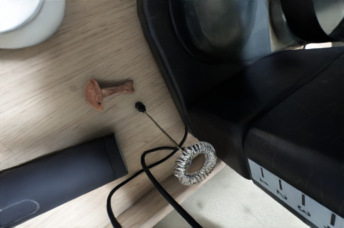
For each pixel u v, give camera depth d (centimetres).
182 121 24.9
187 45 17.5
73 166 15.2
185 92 19.5
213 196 25.4
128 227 22.2
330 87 12.1
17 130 16.2
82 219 22.2
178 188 24.1
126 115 20.7
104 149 16.4
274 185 11.1
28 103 16.0
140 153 23.2
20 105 15.8
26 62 15.1
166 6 15.8
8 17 9.1
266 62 20.8
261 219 20.3
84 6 15.8
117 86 19.2
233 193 24.4
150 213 22.6
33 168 14.8
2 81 14.7
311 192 8.4
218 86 20.3
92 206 22.3
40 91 16.2
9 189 13.5
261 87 16.0
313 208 8.9
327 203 7.9
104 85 18.6
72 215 21.4
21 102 15.8
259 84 16.6
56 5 11.5
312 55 17.5
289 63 18.0
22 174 14.4
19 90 15.4
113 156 16.2
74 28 15.9
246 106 14.2
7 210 13.2
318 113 10.4
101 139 17.4
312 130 9.5
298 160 8.7
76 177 15.0
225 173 27.8
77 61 16.8
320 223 9.1
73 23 15.8
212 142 17.4
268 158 10.3
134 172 23.7
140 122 21.9
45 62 15.7
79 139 19.1
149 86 21.0
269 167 10.5
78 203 21.3
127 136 21.6
